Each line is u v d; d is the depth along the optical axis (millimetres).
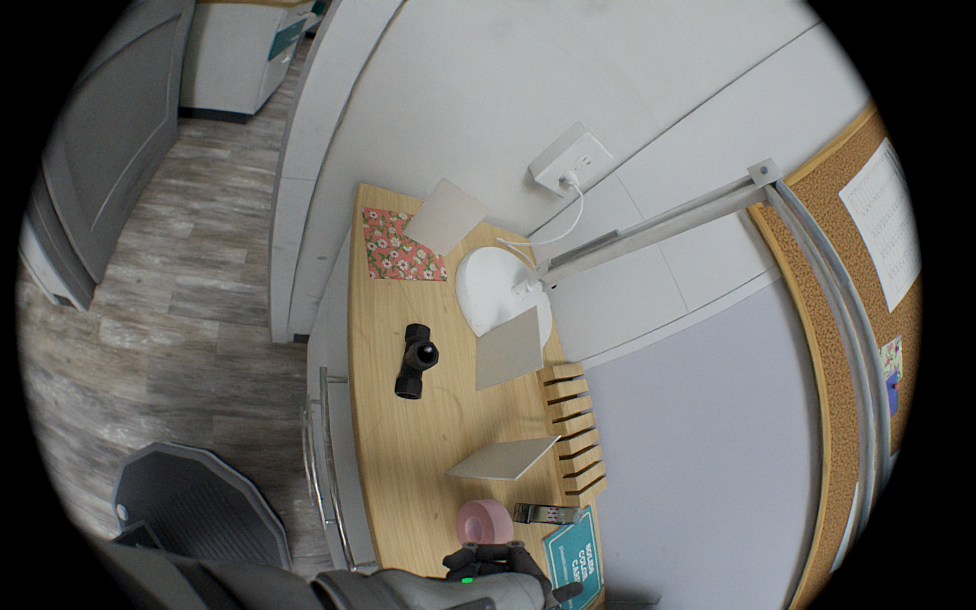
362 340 298
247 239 996
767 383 220
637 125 364
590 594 280
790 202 100
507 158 425
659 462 331
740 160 255
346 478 352
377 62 242
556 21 210
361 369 283
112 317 452
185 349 676
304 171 351
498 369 334
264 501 548
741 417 243
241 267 940
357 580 77
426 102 311
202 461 435
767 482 173
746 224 261
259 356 871
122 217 511
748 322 258
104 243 407
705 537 219
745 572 122
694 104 302
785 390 193
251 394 795
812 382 156
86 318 331
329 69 224
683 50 211
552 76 289
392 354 312
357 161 376
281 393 871
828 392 124
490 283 427
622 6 173
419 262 395
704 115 293
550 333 471
